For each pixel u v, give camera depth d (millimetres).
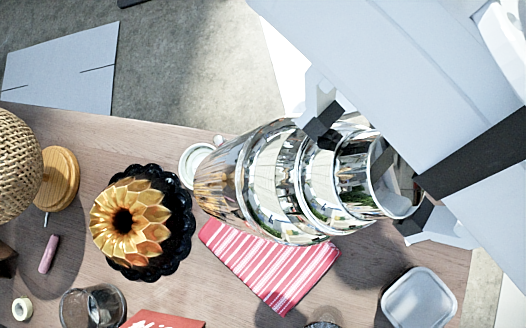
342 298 603
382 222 610
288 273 624
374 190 149
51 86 1770
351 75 122
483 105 97
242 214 225
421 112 111
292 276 622
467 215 122
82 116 815
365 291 596
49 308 747
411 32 99
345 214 170
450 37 92
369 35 107
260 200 202
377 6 101
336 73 126
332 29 115
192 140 728
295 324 614
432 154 118
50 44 1835
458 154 104
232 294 652
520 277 120
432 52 98
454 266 565
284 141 202
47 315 746
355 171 155
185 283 678
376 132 158
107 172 767
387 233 605
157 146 746
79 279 740
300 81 721
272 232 209
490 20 76
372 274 598
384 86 116
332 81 131
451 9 84
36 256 781
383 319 579
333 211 171
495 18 75
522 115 77
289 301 609
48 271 765
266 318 629
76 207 774
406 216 157
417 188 162
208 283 667
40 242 785
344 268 612
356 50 114
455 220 152
